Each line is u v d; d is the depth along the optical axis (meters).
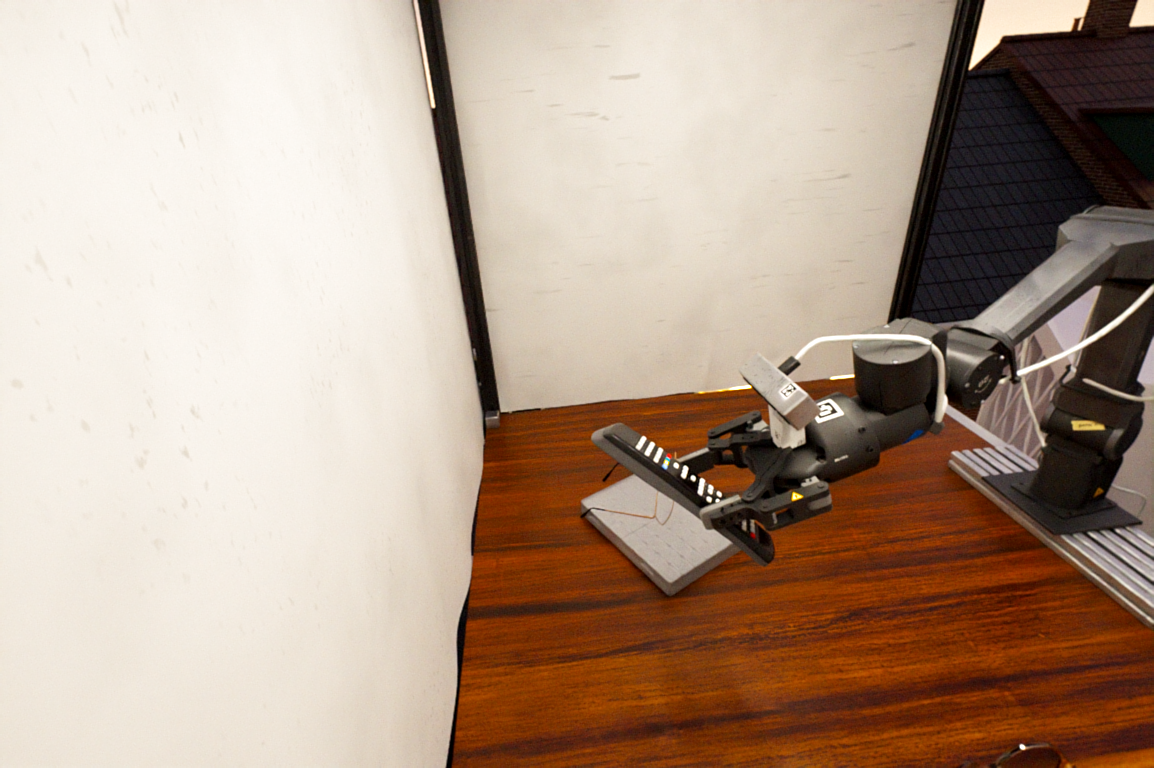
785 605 0.678
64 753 0.146
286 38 0.331
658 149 0.963
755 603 0.684
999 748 0.516
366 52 0.503
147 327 0.186
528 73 0.888
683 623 0.665
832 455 0.456
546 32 0.867
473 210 0.979
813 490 0.433
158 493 0.184
